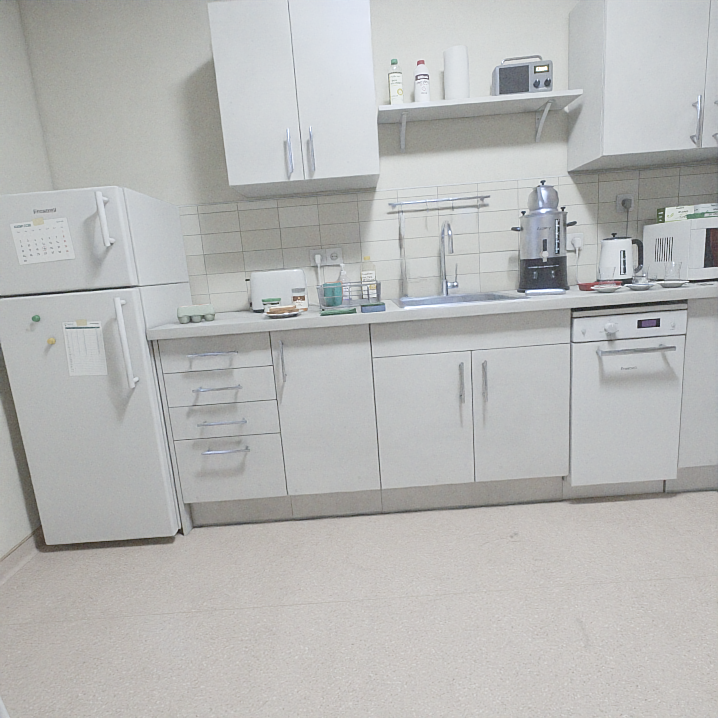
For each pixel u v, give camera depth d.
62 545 1.986
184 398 1.871
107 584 1.702
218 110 2.202
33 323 1.741
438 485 2.017
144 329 1.780
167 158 2.242
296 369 1.850
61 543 1.916
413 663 1.265
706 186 2.269
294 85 1.879
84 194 1.654
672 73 1.875
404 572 1.641
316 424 1.894
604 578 1.533
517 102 2.052
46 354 1.764
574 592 1.481
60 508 1.885
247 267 2.336
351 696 1.182
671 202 2.283
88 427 1.820
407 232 2.306
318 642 1.362
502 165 2.253
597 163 2.096
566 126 2.221
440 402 1.877
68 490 1.870
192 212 2.284
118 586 1.686
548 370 1.854
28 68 2.149
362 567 1.686
